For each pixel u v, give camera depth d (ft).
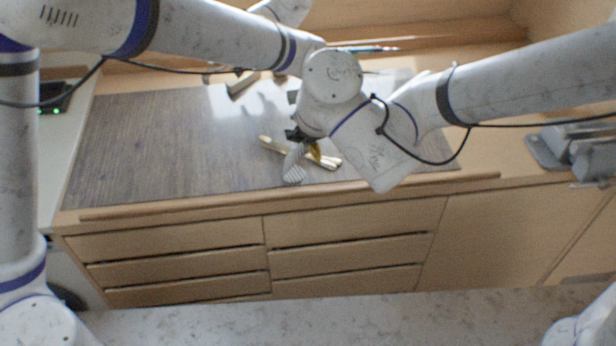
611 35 1.708
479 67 2.229
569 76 1.839
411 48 4.975
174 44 2.137
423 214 4.014
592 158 3.367
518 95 2.049
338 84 2.306
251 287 4.636
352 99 2.330
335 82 2.307
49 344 2.279
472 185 3.711
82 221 3.449
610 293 2.527
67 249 3.755
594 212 4.350
